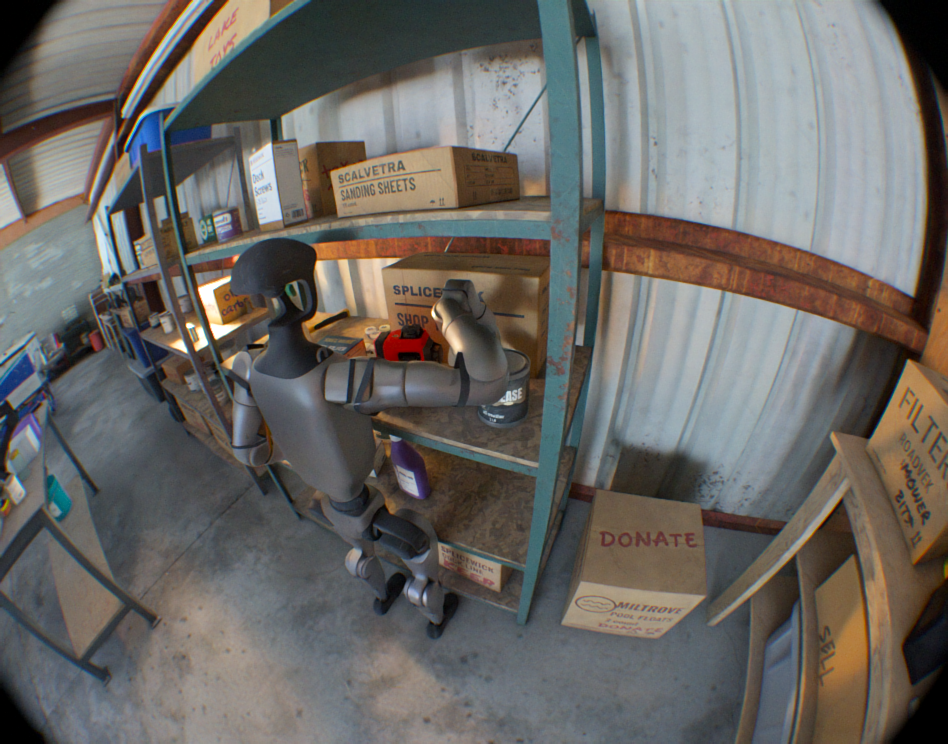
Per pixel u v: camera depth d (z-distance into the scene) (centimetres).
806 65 32.5
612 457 144.9
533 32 52.3
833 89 30.9
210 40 44.7
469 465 114.8
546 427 54.4
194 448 198.3
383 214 52.2
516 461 62.5
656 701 70.1
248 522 148.5
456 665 94.4
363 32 46.6
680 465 129.1
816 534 58.8
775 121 52.0
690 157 73.2
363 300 160.6
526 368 64.6
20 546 31.7
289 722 68.2
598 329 115.8
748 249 77.3
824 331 73.7
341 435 53.1
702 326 97.5
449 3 38.7
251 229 131.3
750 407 100.7
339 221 52.4
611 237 91.1
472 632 105.7
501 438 66.8
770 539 111.8
